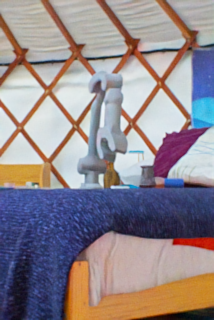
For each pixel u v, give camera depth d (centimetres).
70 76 504.3
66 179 501.6
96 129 311.3
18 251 219.3
